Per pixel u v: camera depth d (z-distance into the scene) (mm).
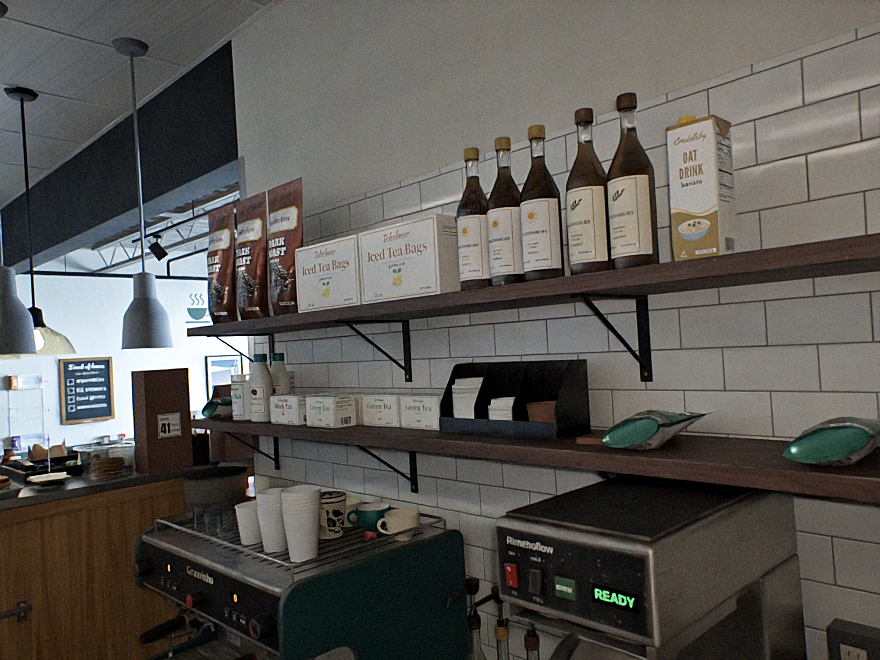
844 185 1090
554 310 1494
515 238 1301
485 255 1362
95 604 2079
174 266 6996
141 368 6715
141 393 2240
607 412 1406
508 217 1301
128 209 3243
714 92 1233
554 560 865
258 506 1606
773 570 1012
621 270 1083
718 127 1021
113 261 6585
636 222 1104
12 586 1934
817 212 1118
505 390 1507
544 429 1300
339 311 1628
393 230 1525
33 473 2187
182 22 2362
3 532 1924
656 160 1315
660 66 1305
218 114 2578
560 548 857
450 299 1359
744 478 956
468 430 1443
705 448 1118
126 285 6657
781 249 913
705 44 1243
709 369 1251
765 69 1172
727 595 896
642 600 778
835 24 1096
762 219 1179
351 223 2009
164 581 1721
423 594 1573
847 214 1088
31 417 6045
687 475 1015
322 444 2148
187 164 2780
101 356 6466
